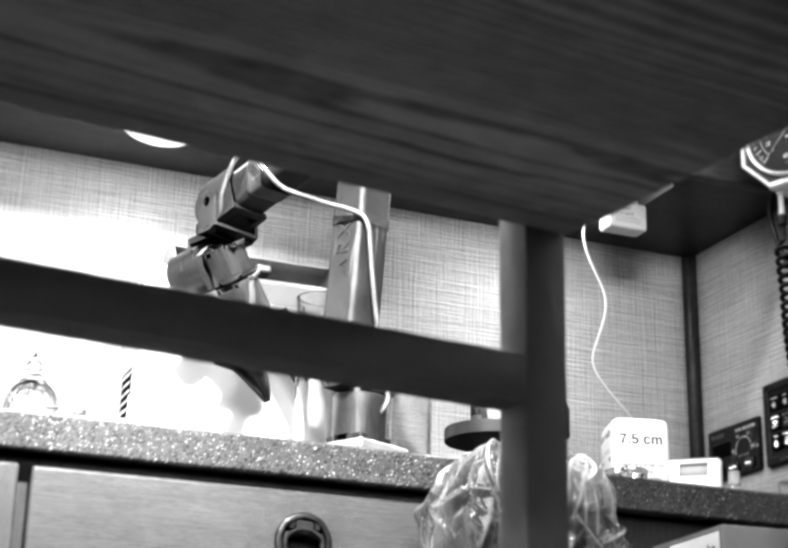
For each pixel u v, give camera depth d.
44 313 0.596
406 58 0.565
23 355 2.123
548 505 0.688
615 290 2.528
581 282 2.508
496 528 1.355
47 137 2.187
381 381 0.672
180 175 2.295
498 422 1.828
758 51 0.554
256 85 0.589
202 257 1.982
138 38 0.555
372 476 1.681
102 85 0.592
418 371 0.674
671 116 0.607
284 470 1.644
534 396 0.701
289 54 0.564
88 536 1.555
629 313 2.525
